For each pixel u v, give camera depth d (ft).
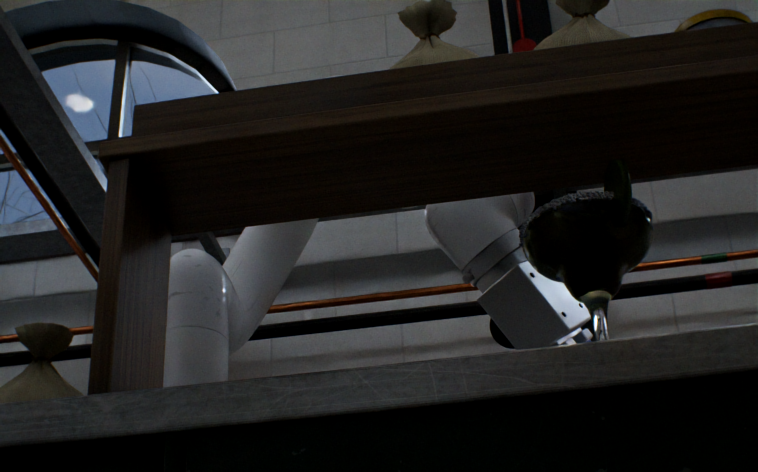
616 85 3.458
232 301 4.450
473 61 3.602
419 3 4.001
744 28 3.501
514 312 4.209
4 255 14.019
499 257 4.262
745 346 2.963
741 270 12.343
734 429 2.872
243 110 3.653
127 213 3.564
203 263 4.324
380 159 3.700
